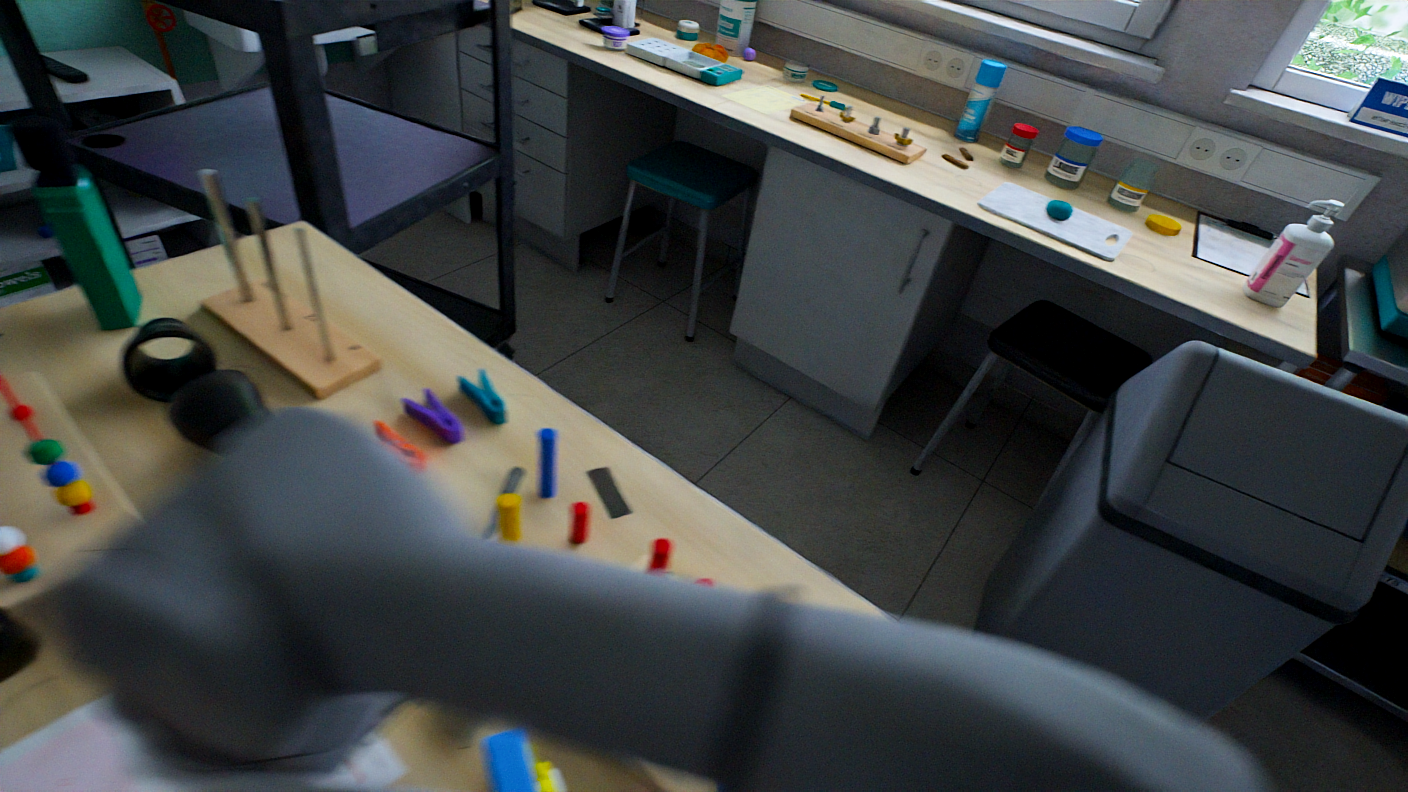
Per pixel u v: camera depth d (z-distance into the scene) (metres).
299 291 1.002
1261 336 1.280
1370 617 1.652
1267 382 1.038
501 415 0.858
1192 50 1.620
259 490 0.165
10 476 0.677
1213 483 1.040
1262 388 1.038
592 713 0.138
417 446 0.815
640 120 2.403
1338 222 1.605
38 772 0.517
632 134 2.405
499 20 1.425
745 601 0.146
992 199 1.555
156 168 1.332
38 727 0.539
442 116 2.461
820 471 1.942
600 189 2.410
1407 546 1.436
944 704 0.129
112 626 0.142
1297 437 1.020
